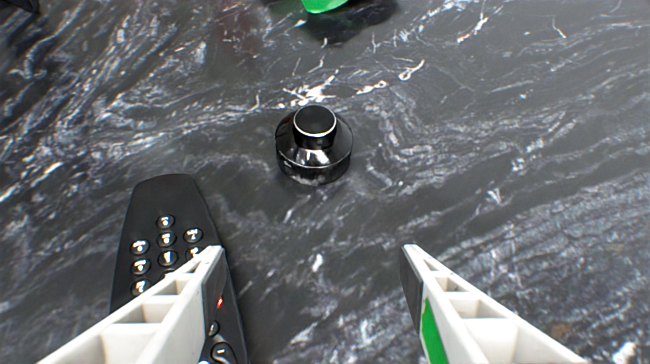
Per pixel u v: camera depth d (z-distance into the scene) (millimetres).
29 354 233
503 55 388
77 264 261
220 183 298
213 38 378
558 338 254
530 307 264
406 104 349
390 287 265
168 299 110
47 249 265
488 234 289
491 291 268
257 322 249
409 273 137
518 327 99
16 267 258
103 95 335
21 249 264
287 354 241
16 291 250
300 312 254
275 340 244
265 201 293
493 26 410
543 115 351
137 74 349
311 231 283
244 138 320
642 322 263
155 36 374
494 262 278
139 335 95
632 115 357
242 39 379
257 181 301
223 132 322
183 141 316
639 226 300
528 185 313
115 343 95
